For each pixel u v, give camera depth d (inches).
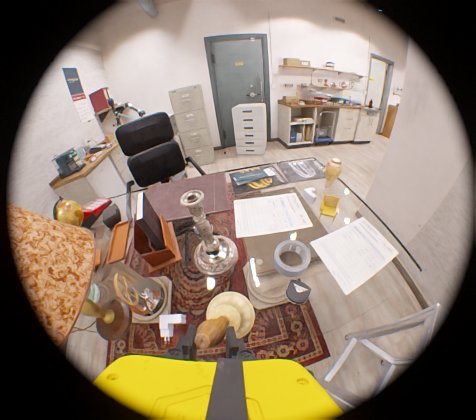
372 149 109.02
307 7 60.05
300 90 103.96
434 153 22.54
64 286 5.68
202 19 61.99
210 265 17.57
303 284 15.52
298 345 29.36
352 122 103.65
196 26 64.53
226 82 93.39
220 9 59.04
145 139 42.54
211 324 4.49
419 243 30.03
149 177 48.37
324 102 101.40
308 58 87.39
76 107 48.29
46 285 4.66
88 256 8.52
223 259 18.00
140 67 73.33
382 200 43.97
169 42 67.83
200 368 1.98
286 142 112.19
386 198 42.07
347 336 27.23
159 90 87.11
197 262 18.29
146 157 45.15
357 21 63.43
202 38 70.79
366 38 72.85
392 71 91.19
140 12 48.25
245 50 80.47
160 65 76.40
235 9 60.23
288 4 59.05
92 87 57.65
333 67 88.08
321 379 19.70
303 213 24.30
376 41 73.25
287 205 26.16
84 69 47.67
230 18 64.27
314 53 84.78
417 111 23.76
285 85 96.54
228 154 115.99
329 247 19.15
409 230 33.75
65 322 4.67
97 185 46.73
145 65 73.50
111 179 55.78
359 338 22.95
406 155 31.43
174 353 2.94
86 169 41.17
